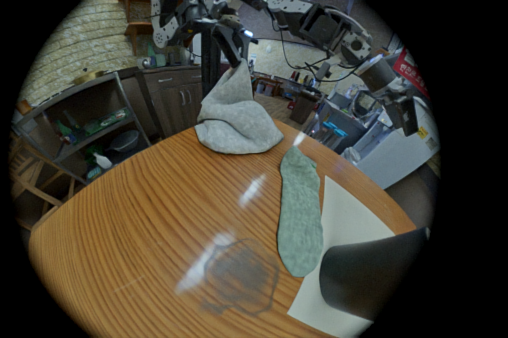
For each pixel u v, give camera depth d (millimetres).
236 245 92
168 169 145
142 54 612
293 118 2248
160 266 70
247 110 174
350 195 138
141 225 91
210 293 61
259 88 3964
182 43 775
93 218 80
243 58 156
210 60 269
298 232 96
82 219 74
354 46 65
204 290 63
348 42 67
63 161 485
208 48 242
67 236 54
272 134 169
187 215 107
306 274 67
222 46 149
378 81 65
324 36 92
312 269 69
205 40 215
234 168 158
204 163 159
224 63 904
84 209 83
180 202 116
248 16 1663
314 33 99
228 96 199
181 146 181
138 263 67
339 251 66
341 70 2170
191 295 58
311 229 98
